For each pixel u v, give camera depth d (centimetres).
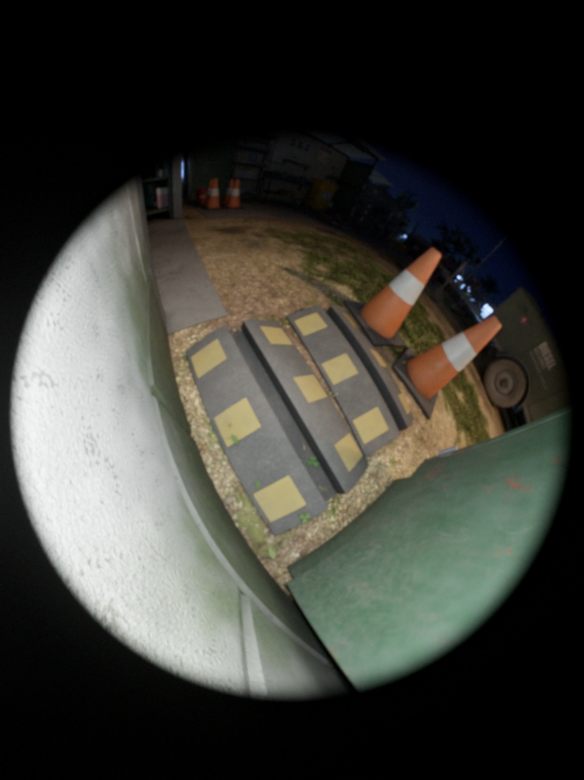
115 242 5.5
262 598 13.1
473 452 23.6
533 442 9.7
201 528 13.5
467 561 8.0
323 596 16.1
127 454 6.7
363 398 48.3
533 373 66.4
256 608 9.7
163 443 15.1
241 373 39.1
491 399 117.3
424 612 6.4
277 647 5.8
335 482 38.0
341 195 251.9
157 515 7.0
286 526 33.1
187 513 11.7
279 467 35.2
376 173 158.3
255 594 12.4
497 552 5.8
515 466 11.0
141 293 15.3
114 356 7.5
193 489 17.4
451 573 8.3
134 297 12.3
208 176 119.9
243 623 6.7
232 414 37.5
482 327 31.2
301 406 40.3
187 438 27.8
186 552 7.5
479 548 8.0
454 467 25.5
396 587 11.6
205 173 110.5
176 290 48.8
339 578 18.7
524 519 5.3
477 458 21.0
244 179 156.2
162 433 15.5
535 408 70.9
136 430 8.9
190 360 40.8
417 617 6.3
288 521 33.3
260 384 43.9
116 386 7.3
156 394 18.2
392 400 50.9
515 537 5.1
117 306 7.9
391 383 53.4
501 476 12.6
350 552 24.2
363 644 6.3
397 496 33.1
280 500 34.0
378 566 17.1
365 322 66.4
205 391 39.0
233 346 41.0
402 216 358.1
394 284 49.8
